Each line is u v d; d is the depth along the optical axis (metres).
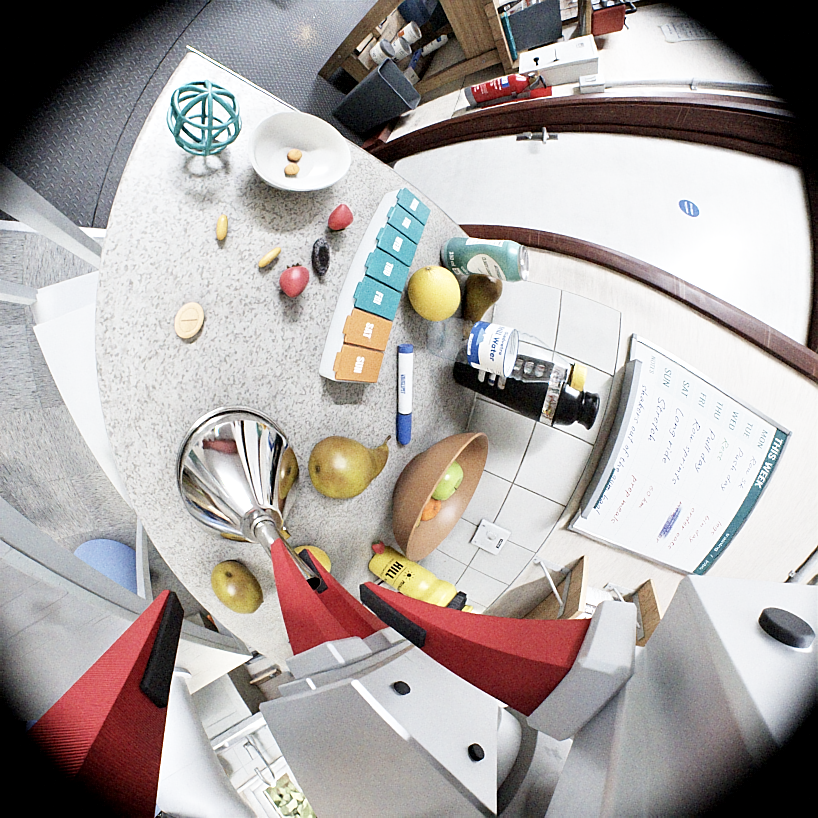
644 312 0.247
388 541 0.452
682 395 0.209
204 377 0.115
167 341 0.078
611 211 0.234
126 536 0.318
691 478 0.193
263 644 0.212
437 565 0.665
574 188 0.271
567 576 0.404
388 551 0.431
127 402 0.059
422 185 0.582
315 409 0.217
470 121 0.254
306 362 0.190
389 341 0.263
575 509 0.418
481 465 0.474
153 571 0.423
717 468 0.135
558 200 0.329
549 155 0.245
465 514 0.587
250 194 0.067
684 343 0.187
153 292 0.052
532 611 0.459
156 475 0.088
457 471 0.380
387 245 0.166
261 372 0.158
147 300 0.051
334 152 0.075
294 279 0.126
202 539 0.131
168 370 0.086
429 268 0.207
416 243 0.190
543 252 0.366
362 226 0.163
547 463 0.451
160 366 0.079
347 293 0.180
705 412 0.163
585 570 0.338
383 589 0.063
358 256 0.172
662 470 0.257
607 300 0.305
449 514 0.486
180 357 0.092
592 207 0.270
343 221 0.127
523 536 0.495
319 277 0.162
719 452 0.133
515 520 0.506
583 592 0.275
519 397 0.337
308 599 0.075
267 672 0.687
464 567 0.607
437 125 0.317
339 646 0.051
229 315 0.115
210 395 0.124
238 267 0.101
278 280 0.134
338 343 0.186
